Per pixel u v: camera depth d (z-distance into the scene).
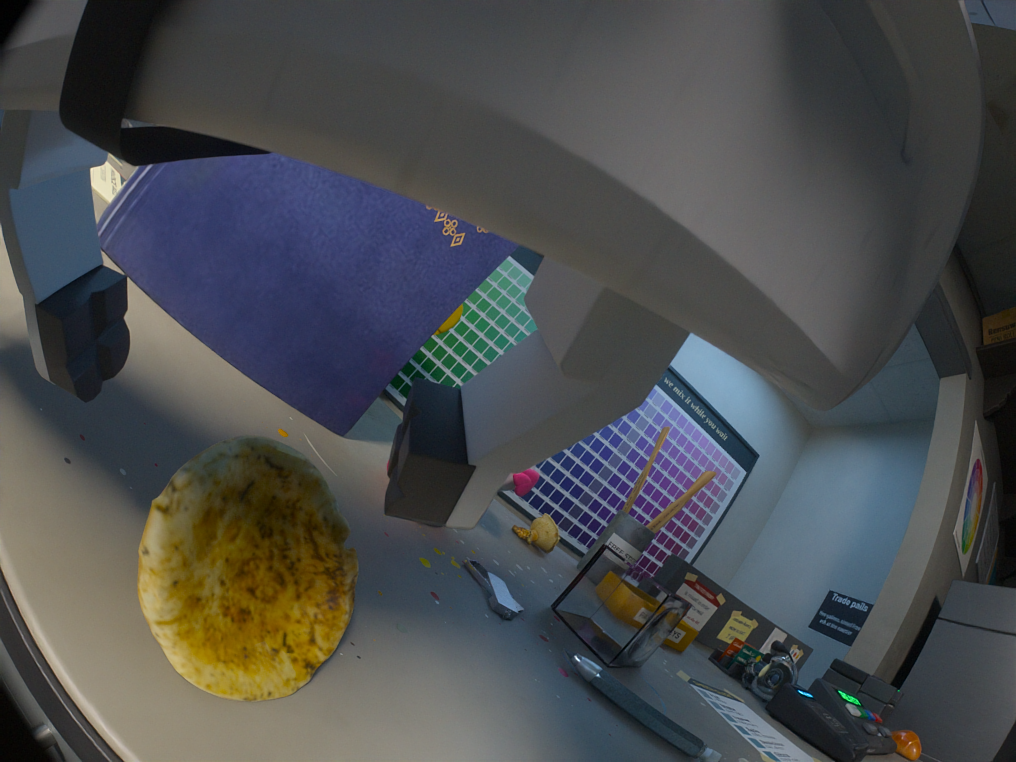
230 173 0.135
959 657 0.234
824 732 0.171
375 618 0.108
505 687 0.118
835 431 2.499
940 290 0.638
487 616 0.180
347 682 0.067
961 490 0.563
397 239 0.240
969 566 0.565
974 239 0.736
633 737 0.120
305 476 0.072
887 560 1.308
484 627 0.164
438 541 0.241
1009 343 0.535
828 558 1.756
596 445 2.389
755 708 0.262
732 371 2.719
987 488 0.648
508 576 0.280
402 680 0.085
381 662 0.087
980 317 0.796
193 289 0.145
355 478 0.223
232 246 0.156
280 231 0.176
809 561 1.889
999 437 0.709
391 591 0.135
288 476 0.068
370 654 0.087
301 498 0.070
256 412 0.169
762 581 2.139
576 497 2.307
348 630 0.090
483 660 0.130
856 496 1.878
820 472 2.381
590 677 0.163
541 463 2.306
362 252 0.224
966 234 0.765
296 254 0.190
